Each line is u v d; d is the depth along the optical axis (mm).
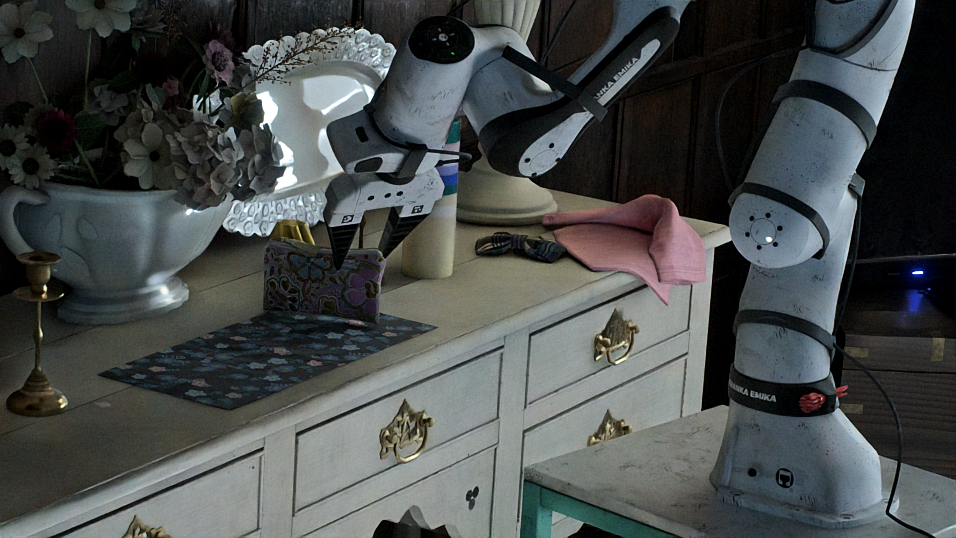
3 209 3151
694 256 3791
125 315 3312
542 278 3594
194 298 3423
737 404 3271
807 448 3216
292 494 3116
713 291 5253
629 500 3242
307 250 3342
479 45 3085
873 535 3175
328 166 3829
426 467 3355
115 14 3192
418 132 3121
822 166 3137
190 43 3415
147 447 2900
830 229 3172
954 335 4856
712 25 5010
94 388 3073
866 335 4829
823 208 3137
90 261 3236
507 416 3498
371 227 3787
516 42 3142
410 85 3073
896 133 4872
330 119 3835
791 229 3112
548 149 3089
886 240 4924
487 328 3381
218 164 3197
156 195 3258
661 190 4992
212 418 3000
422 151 3128
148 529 2897
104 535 2837
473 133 4378
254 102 3319
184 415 3004
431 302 3463
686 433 3482
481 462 3469
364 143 3141
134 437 2928
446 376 3355
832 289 3246
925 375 4852
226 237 3698
